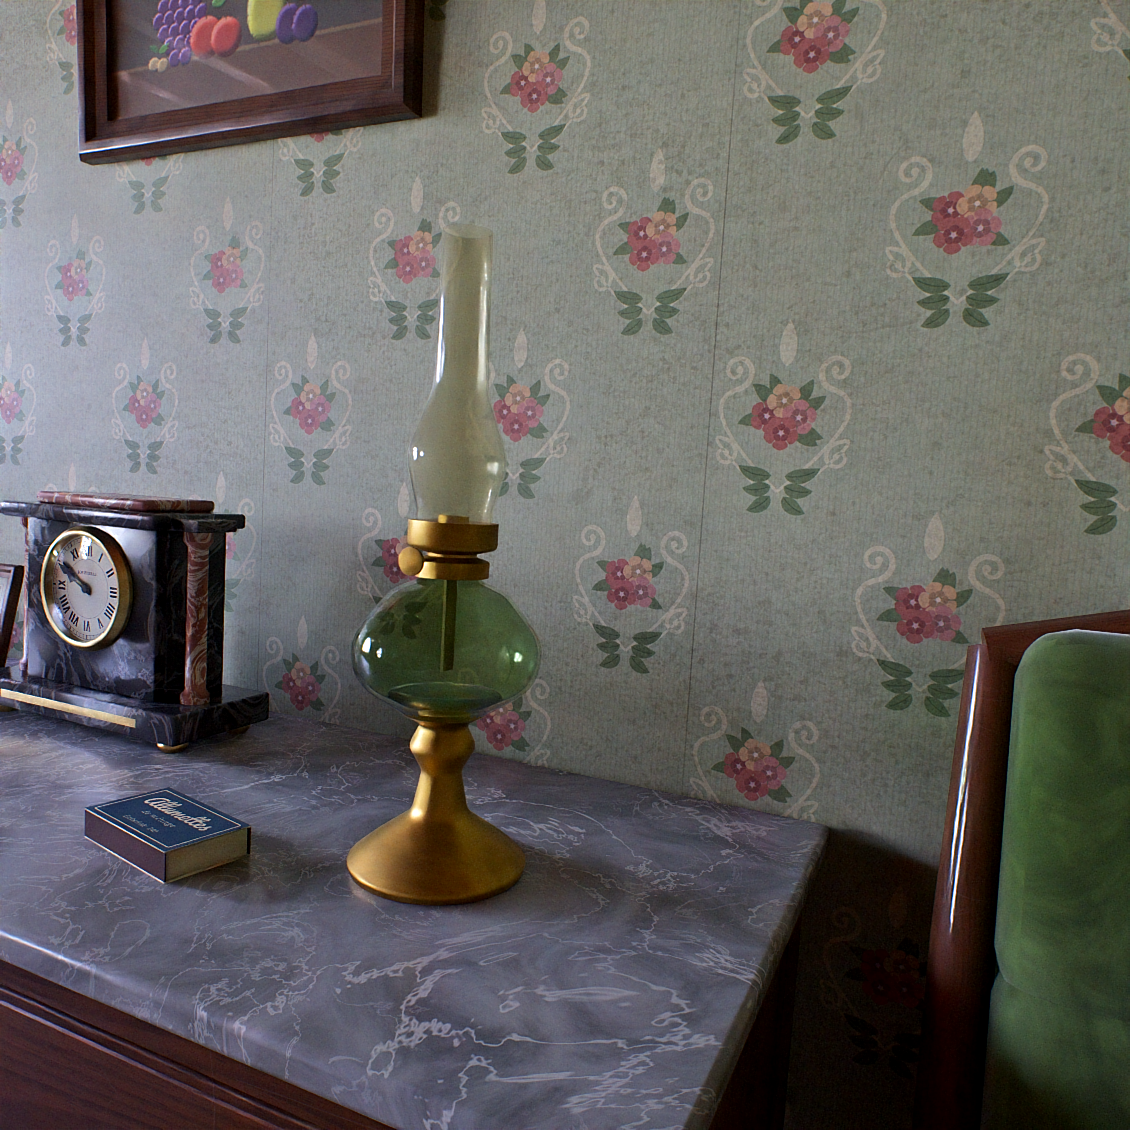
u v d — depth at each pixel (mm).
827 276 752
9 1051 541
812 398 763
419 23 893
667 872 640
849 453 753
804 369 764
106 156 1081
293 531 1013
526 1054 424
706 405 802
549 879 616
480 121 883
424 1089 395
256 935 518
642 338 825
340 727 962
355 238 955
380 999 461
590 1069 415
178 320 1071
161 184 1070
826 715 773
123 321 1110
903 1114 764
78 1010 511
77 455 1160
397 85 892
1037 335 689
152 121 1050
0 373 1216
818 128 749
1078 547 685
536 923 553
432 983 479
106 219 1113
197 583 854
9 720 914
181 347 1071
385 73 909
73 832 647
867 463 747
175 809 645
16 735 866
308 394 993
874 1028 770
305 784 777
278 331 1006
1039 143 681
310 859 625
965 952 554
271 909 550
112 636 870
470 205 893
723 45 778
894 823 754
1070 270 677
